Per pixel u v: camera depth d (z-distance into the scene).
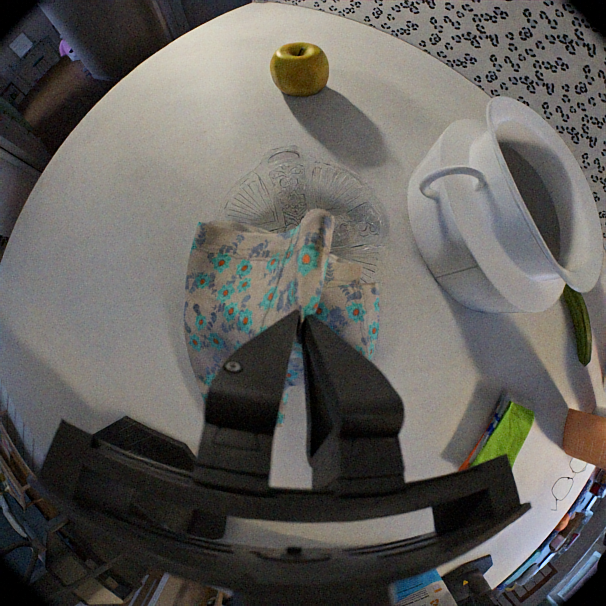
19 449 0.919
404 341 0.227
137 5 0.335
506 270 0.153
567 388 0.229
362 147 0.239
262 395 0.059
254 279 0.186
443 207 0.169
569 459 0.220
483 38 0.156
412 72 0.255
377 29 0.266
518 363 0.229
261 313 0.160
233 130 0.237
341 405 0.060
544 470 0.218
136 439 0.203
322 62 0.186
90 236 0.225
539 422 0.224
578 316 0.210
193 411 0.217
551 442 0.222
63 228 0.225
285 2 0.264
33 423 0.201
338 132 0.240
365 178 0.237
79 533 0.070
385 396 0.064
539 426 0.224
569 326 0.235
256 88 0.243
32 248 0.221
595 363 0.234
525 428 0.206
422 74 0.256
